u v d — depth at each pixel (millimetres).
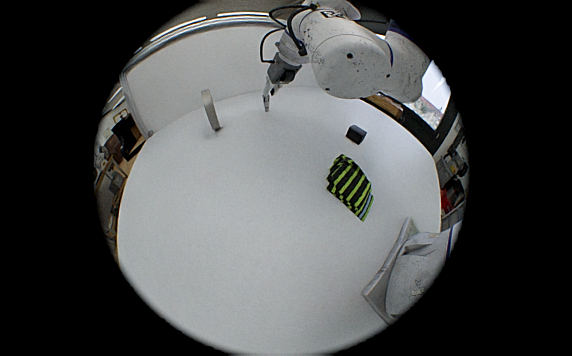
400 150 327
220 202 195
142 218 136
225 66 478
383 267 100
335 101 618
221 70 486
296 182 226
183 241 137
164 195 190
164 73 257
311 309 82
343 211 186
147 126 381
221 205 191
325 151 286
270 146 294
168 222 152
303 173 240
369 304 61
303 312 79
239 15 952
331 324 53
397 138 397
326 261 134
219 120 411
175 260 109
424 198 175
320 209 190
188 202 188
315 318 68
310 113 441
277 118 399
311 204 197
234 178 230
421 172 249
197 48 278
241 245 150
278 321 68
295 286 111
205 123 406
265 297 98
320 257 139
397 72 61
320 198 204
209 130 362
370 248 135
